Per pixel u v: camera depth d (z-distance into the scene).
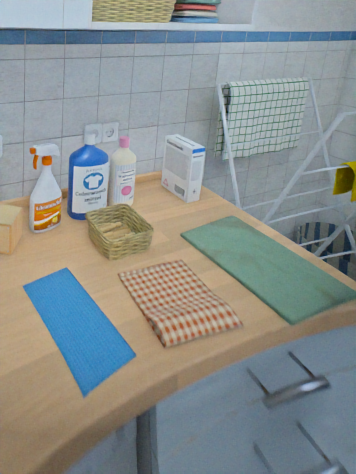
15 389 0.626
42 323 0.741
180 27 1.001
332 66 1.842
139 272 0.888
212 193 1.303
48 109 1.219
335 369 0.912
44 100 1.206
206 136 1.571
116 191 1.158
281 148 1.597
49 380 0.639
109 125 1.329
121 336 0.719
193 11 1.106
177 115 1.475
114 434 0.709
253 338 0.748
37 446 0.570
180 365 0.677
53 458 0.569
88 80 1.263
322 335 0.885
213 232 1.054
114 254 0.930
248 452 0.815
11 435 0.579
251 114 1.467
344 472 0.839
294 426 0.869
